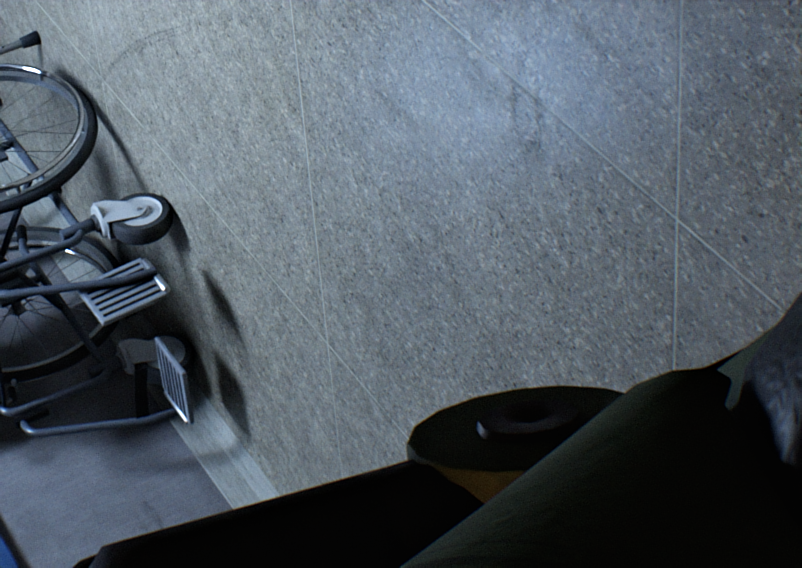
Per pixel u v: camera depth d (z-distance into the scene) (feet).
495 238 11.053
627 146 9.399
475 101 10.682
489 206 10.979
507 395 0.418
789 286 8.573
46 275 19.242
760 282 8.769
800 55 7.925
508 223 10.839
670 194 9.198
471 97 10.709
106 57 16.618
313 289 14.023
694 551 0.178
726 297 9.070
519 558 0.184
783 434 0.188
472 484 0.382
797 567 0.175
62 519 16.823
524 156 10.390
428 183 11.610
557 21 9.584
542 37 9.772
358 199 12.675
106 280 15.858
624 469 0.193
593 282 10.187
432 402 12.745
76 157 16.854
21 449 17.509
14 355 18.440
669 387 0.206
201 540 0.374
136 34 15.657
